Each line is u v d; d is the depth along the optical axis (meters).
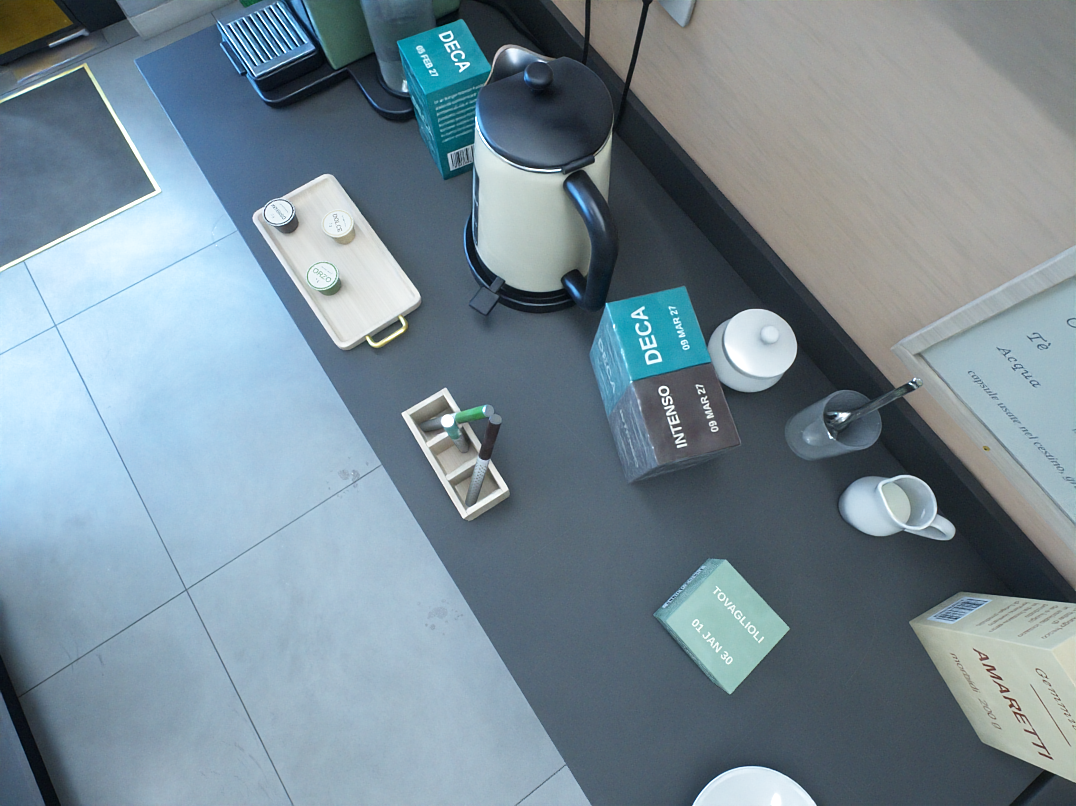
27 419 1.475
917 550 0.570
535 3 0.695
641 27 0.546
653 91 0.622
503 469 0.579
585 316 0.631
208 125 0.687
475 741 1.298
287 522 1.423
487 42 0.738
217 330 1.563
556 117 0.435
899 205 0.444
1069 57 0.307
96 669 1.314
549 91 0.441
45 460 1.447
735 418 0.603
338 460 1.471
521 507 0.569
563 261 0.554
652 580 0.553
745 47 0.485
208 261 1.622
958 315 0.433
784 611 0.549
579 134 0.433
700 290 0.645
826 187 0.495
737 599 0.503
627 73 0.644
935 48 0.360
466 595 0.544
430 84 0.549
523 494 0.573
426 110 0.578
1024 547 0.515
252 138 0.684
